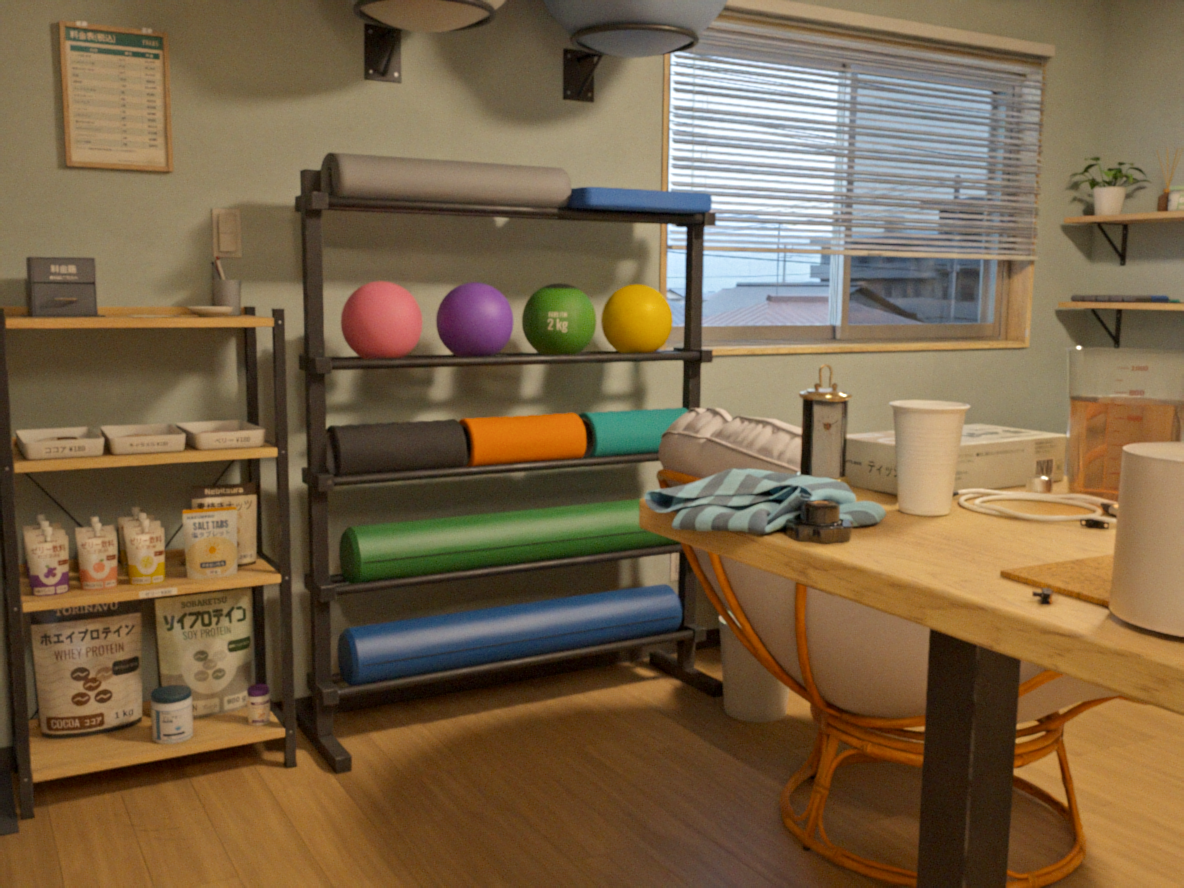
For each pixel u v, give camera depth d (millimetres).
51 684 2641
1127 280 4251
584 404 3370
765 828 2462
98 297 2690
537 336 2978
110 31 2619
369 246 2993
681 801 2588
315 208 2620
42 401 2659
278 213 2869
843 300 3918
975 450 1148
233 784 2656
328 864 2292
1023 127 4075
